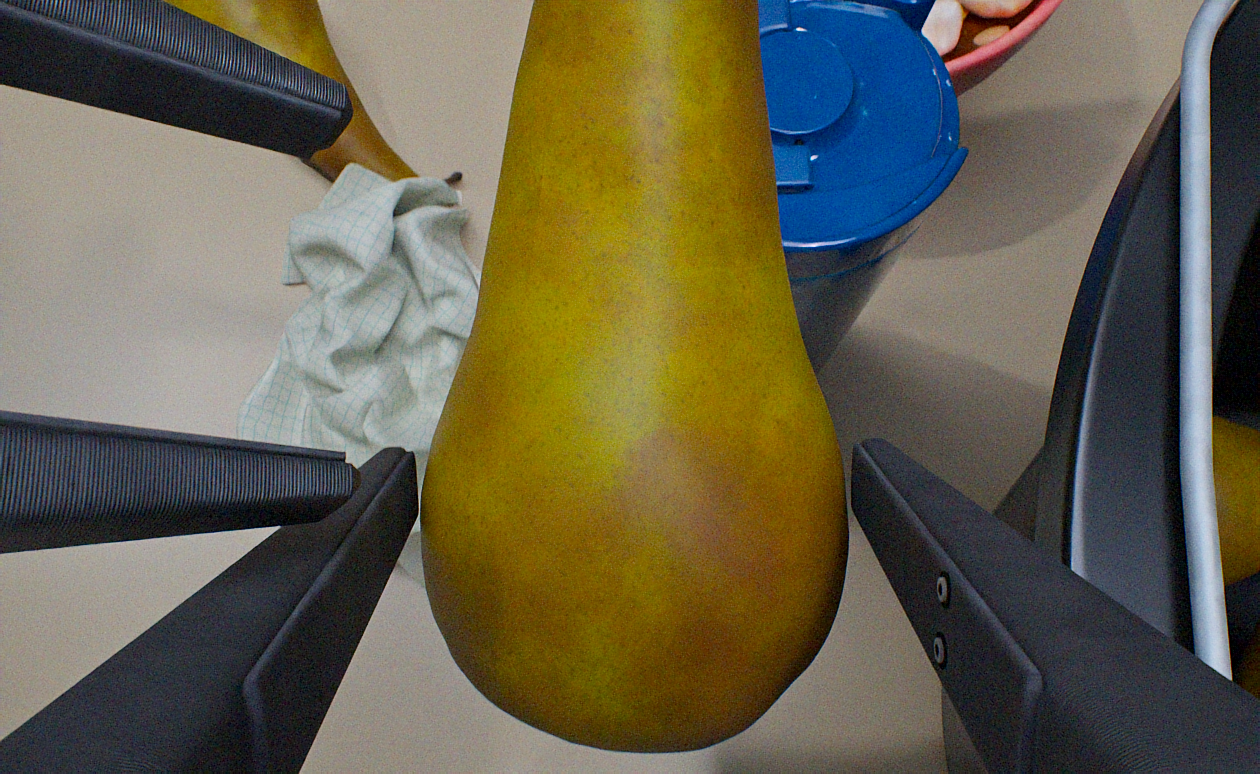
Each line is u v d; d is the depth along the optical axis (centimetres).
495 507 12.9
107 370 43.4
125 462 9.6
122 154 46.3
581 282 12.7
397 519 14.1
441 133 46.0
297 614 10.0
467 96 46.5
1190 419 13.6
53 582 40.9
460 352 42.2
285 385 41.6
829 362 42.2
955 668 10.4
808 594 13.2
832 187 23.9
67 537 9.6
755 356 13.2
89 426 9.5
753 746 38.1
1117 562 13.6
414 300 42.2
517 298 13.2
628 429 12.4
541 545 12.6
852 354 42.3
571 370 12.6
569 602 12.6
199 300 44.1
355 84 46.9
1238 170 15.1
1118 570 13.5
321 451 10.8
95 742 7.7
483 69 46.9
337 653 11.1
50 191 45.9
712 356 12.8
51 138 46.7
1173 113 15.5
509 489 12.8
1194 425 13.6
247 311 43.9
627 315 12.6
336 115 12.5
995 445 41.0
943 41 36.5
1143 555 13.6
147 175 46.0
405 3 48.0
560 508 12.5
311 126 12.6
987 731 9.5
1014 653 8.9
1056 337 42.2
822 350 31.9
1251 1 15.9
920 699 38.3
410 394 41.5
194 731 8.0
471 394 13.6
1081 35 46.2
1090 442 14.0
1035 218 43.7
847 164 24.1
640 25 12.2
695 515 12.5
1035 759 8.6
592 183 12.6
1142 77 45.5
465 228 44.6
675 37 12.3
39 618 40.5
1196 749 7.2
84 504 9.2
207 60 11.7
